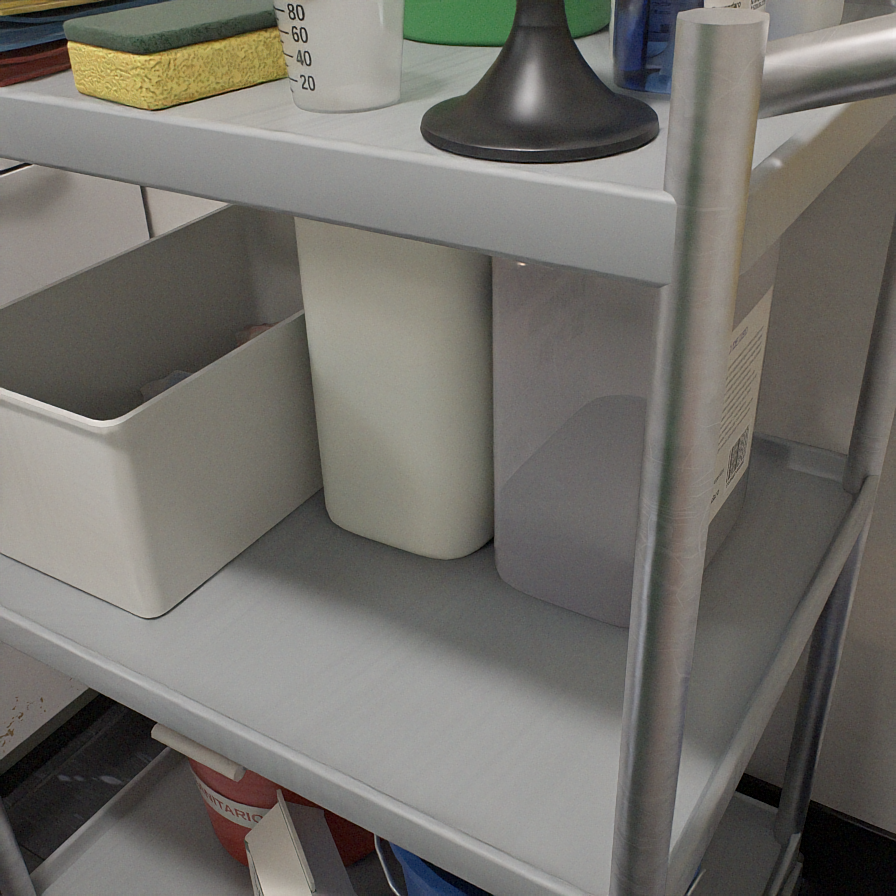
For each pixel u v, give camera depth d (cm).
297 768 56.2
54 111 42.4
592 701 61.5
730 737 58.8
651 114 42.3
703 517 36.1
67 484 65.2
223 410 68.0
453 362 64.3
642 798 43.0
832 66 30.2
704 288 31.4
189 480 67.1
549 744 58.8
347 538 75.4
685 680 40.0
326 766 55.6
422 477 68.9
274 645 66.3
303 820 85.7
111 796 123.4
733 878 95.9
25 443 65.4
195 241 88.4
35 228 105.0
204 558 70.6
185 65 47.6
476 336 64.5
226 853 99.7
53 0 53.2
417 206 35.2
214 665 64.9
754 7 46.4
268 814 86.1
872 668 95.8
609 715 60.5
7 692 117.3
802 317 84.0
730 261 31.2
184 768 108.5
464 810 55.2
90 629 68.0
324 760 58.3
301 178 37.3
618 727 59.7
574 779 56.7
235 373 68.0
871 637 94.4
